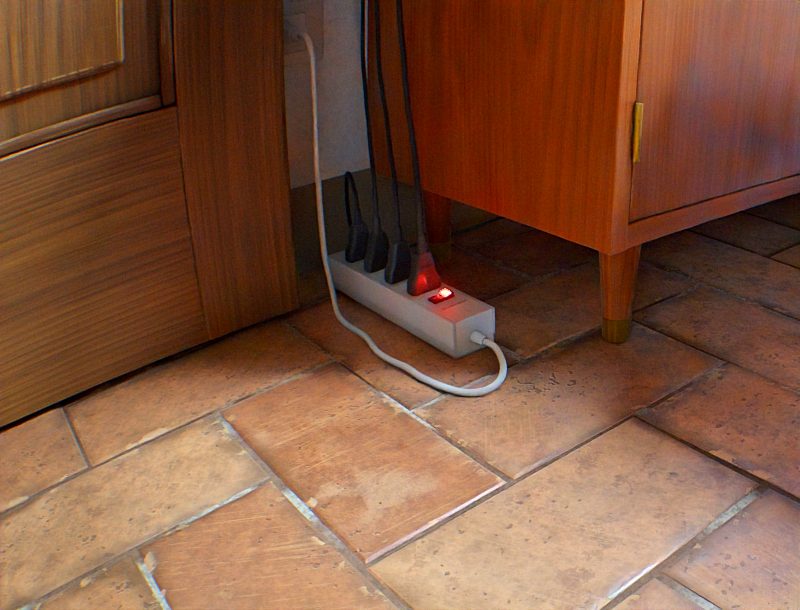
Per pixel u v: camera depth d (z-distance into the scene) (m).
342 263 0.822
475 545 0.521
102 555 0.452
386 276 0.777
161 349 0.674
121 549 0.462
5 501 0.475
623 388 0.713
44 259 0.536
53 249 0.540
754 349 0.798
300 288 0.814
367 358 0.726
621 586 0.500
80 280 0.575
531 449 0.622
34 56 0.454
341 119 0.854
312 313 0.802
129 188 0.584
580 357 0.756
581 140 0.636
